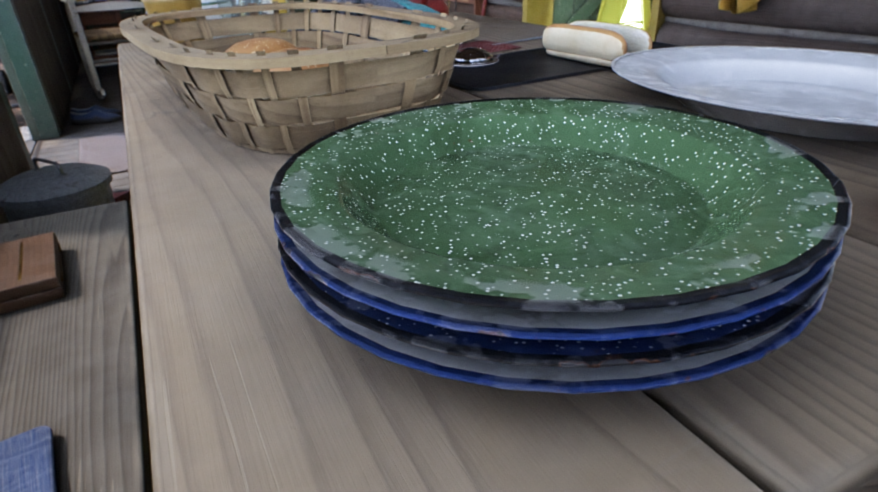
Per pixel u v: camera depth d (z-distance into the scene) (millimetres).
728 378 213
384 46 421
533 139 361
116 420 611
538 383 184
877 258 285
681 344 183
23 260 868
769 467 178
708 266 188
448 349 185
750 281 176
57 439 591
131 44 1080
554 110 369
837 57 587
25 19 3171
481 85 646
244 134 467
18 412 629
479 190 298
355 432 197
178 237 339
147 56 947
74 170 1589
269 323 257
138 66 865
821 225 208
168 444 196
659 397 210
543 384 183
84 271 904
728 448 188
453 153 351
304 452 190
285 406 210
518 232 253
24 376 683
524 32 1024
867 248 294
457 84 663
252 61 392
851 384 208
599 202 278
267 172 432
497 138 362
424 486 176
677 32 2465
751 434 190
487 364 195
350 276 210
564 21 3507
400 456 187
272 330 252
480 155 346
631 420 197
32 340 746
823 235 201
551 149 351
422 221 267
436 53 472
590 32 703
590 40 704
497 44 903
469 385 216
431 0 1126
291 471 184
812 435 188
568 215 266
